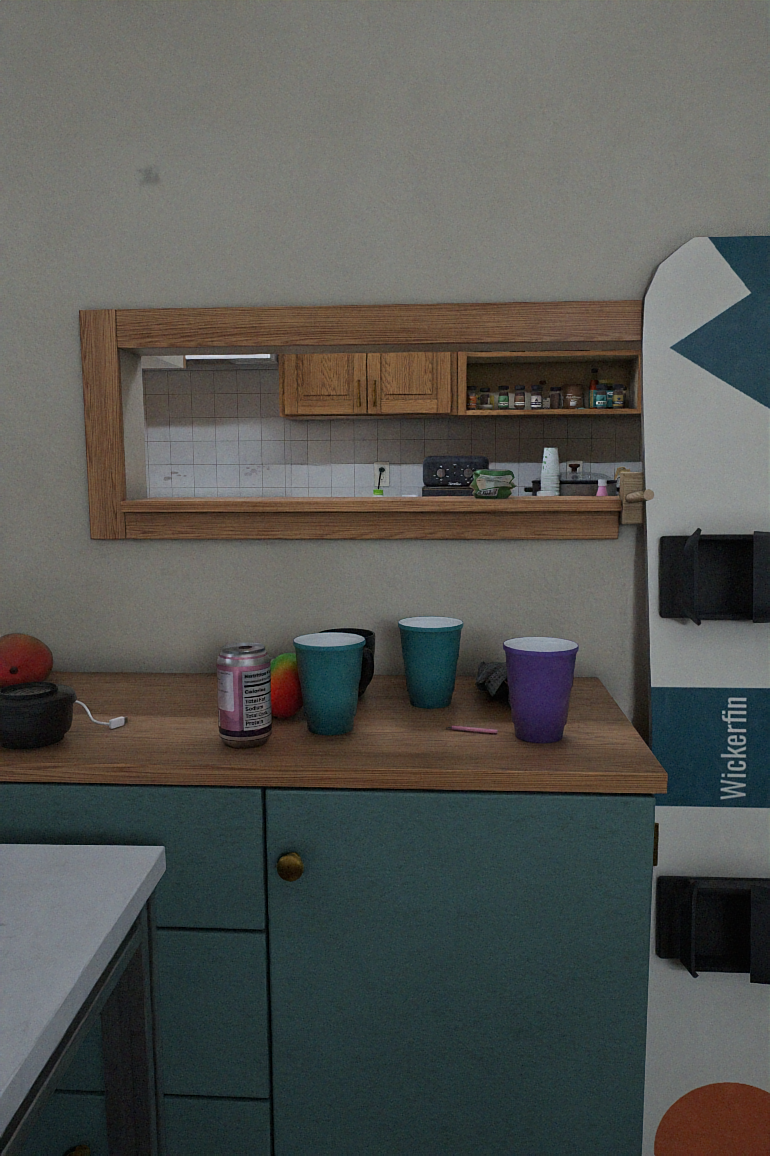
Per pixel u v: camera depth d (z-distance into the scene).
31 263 1.412
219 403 4.108
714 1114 1.364
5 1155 0.610
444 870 1.028
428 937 1.041
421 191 1.358
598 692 1.344
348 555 1.443
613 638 1.433
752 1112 1.360
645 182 1.335
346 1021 1.062
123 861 0.921
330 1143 1.086
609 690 1.445
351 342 1.384
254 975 1.062
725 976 1.358
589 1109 1.057
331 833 1.031
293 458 4.116
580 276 1.360
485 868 1.025
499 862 1.022
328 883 1.040
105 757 1.061
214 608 1.470
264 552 1.451
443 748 1.087
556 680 1.082
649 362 1.351
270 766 1.026
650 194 1.337
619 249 1.351
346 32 1.334
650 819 1.004
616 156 1.333
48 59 1.368
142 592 1.474
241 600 1.465
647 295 1.335
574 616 1.432
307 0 1.332
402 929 1.042
